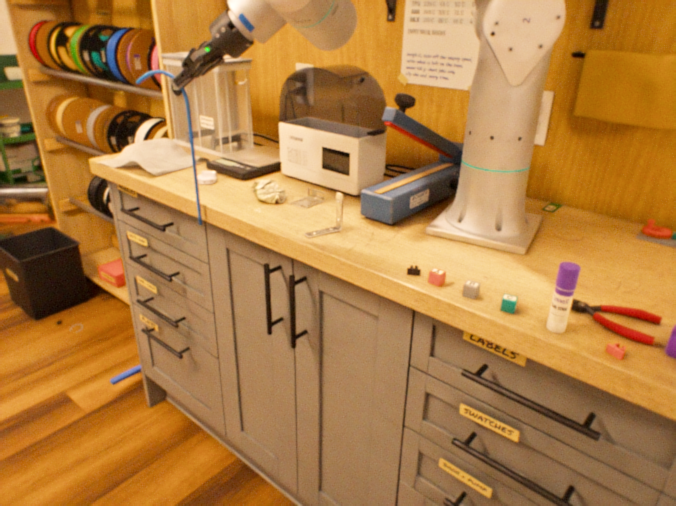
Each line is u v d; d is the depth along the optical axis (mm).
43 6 2232
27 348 2138
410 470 1022
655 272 878
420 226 1041
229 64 1389
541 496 833
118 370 2020
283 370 1206
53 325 2290
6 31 3577
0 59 3535
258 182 1204
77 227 2618
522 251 926
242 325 1277
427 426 952
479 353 833
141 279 1526
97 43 1902
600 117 1008
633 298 798
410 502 1054
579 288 823
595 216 1108
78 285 2409
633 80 958
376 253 925
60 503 1490
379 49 1357
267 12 915
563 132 1123
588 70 999
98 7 2175
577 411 752
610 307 751
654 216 1061
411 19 1269
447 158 1237
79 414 1805
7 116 3577
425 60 1278
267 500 1506
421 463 1007
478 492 932
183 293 1408
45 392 1903
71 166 2509
